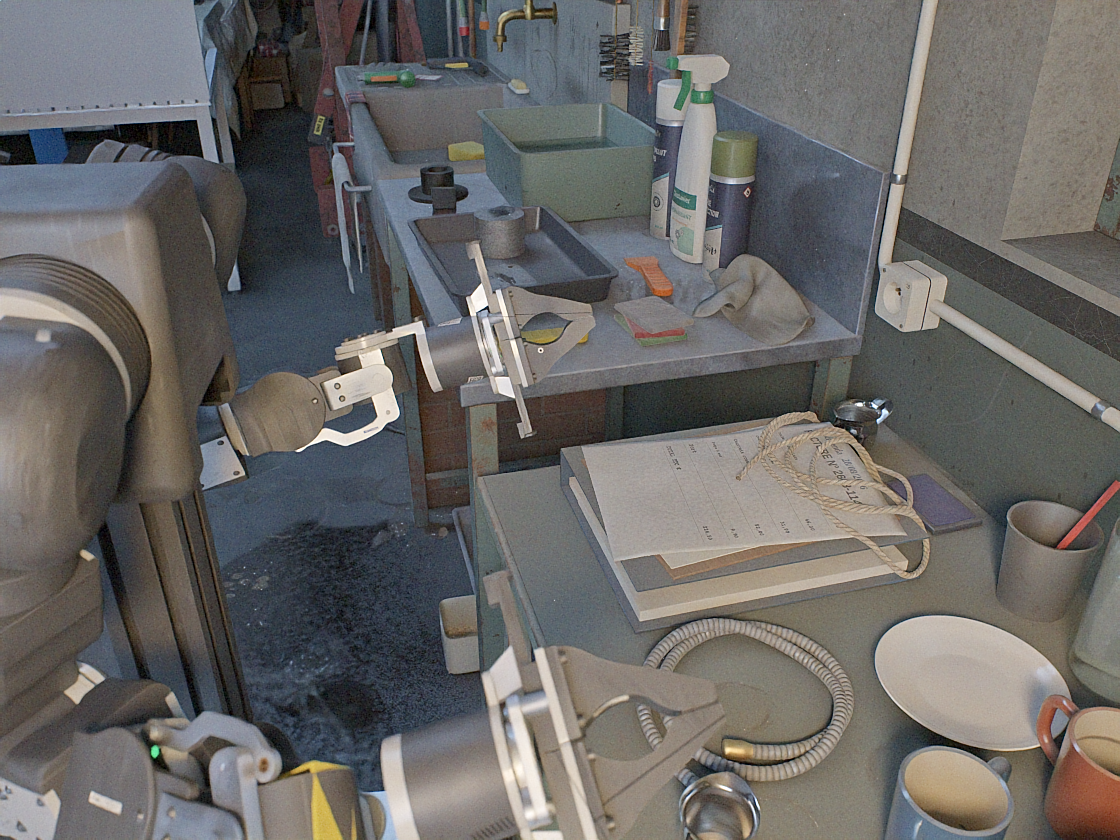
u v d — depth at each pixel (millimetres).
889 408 1206
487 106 2806
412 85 2738
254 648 1972
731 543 934
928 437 1175
